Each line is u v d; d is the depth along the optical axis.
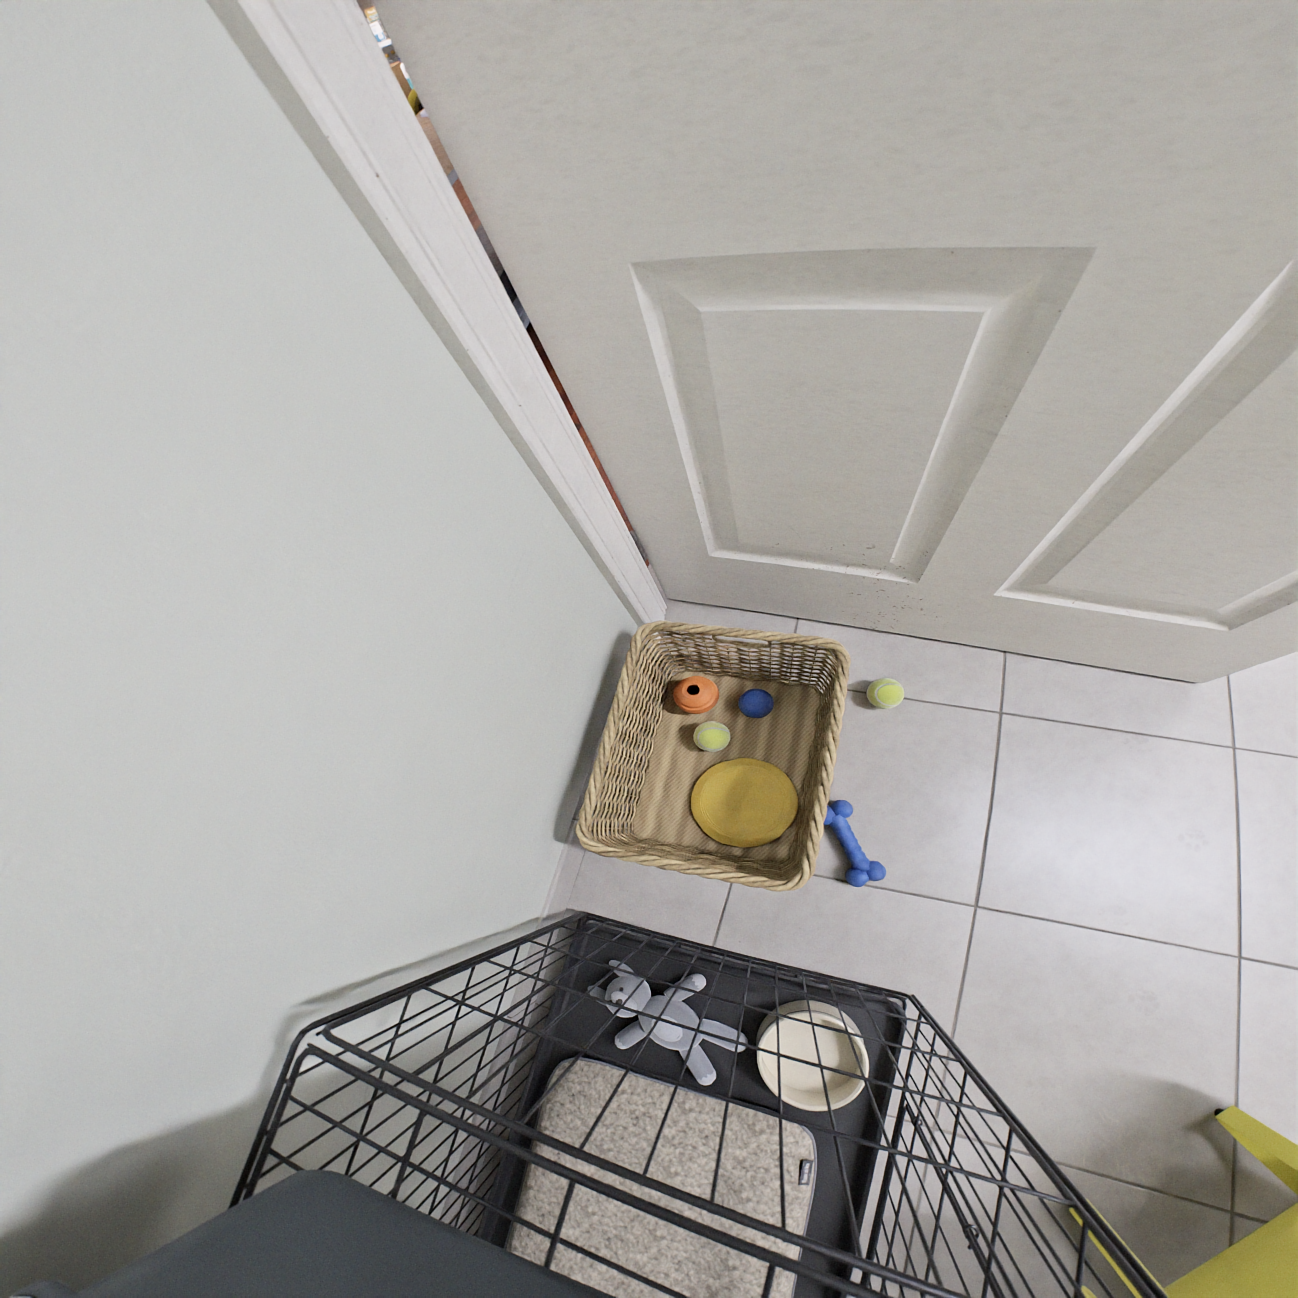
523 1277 0.234
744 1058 0.759
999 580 0.703
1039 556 0.633
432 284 0.337
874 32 0.218
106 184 0.182
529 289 0.431
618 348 0.480
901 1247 0.623
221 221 0.225
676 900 0.894
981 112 0.238
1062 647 0.840
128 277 0.199
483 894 0.646
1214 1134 0.594
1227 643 0.675
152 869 0.266
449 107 0.294
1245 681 0.808
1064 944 0.731
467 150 0.319
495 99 0.285
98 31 0.165
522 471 0.542
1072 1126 0.636
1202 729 0.798
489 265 0.394
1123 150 0.235
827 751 0.716
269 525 0.298
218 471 0.261
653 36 0.239
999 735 0.879
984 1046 0.702
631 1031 0.780
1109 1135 0.622
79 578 0.213
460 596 0.496
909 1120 0.686
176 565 0.253
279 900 0.353
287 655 0.331
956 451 0.505
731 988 0.807
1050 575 0.660
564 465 0.588
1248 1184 0.565
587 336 0.473
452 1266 0.233
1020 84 0.222
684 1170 0.678
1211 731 0.793
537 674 0.677
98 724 0.232
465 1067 0.677
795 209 0.314
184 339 0.227
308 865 0.375
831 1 0.211
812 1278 0.223
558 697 0.750
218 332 0.240
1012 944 0.749
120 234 0.192
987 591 0.741
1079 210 0.268
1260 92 0.199
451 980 0.604
